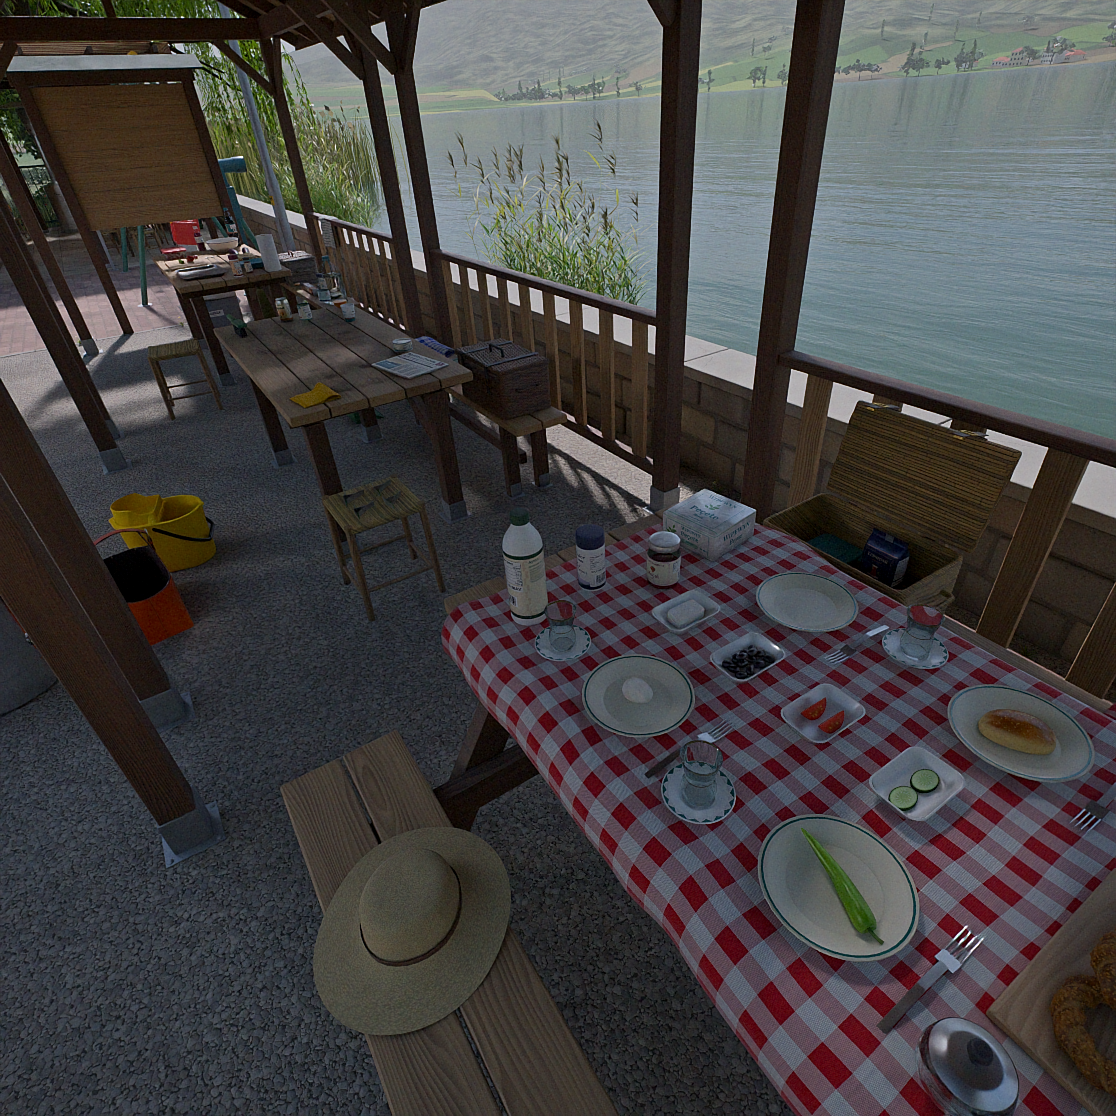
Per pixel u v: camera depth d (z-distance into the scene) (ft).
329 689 7.618
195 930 5.434
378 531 10.449
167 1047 4.764
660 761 3.543
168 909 5.593
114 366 18.585
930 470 5.675
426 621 8.532
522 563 4.221
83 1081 4.631
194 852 5.995
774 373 7.498
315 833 4.464
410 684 7.607
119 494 12.028
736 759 3.528
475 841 4.323
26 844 6.191
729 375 10.070
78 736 7.255
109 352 19.786
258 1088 4.529
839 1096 2.363
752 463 8.280
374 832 4.591
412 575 8.656
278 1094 4.494
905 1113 2.272
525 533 4.170
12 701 7.577
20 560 4.293
